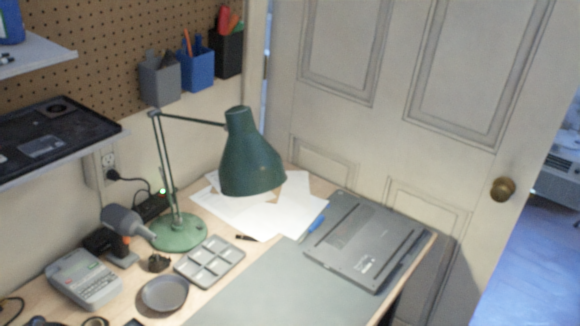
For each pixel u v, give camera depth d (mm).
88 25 1040
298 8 1510
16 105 979
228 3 1370
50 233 1203
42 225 1174
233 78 1560
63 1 974
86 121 974
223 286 1218
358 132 1581
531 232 2777
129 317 1116
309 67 1588
